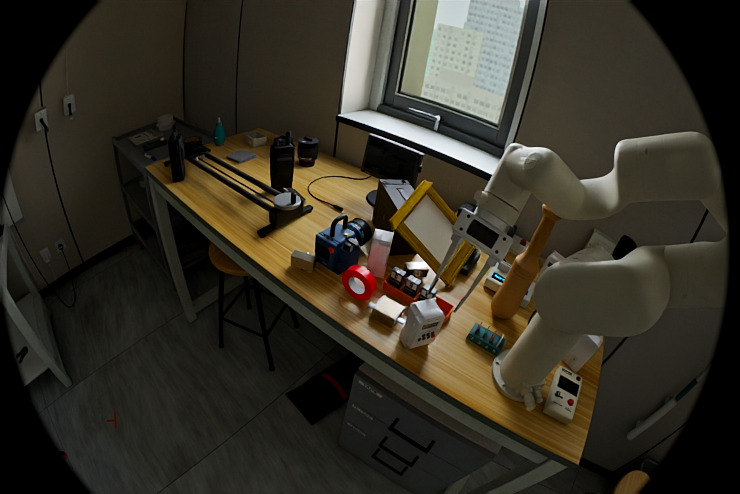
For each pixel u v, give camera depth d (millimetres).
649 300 248
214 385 1352
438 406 600
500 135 1056
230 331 1615
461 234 553
